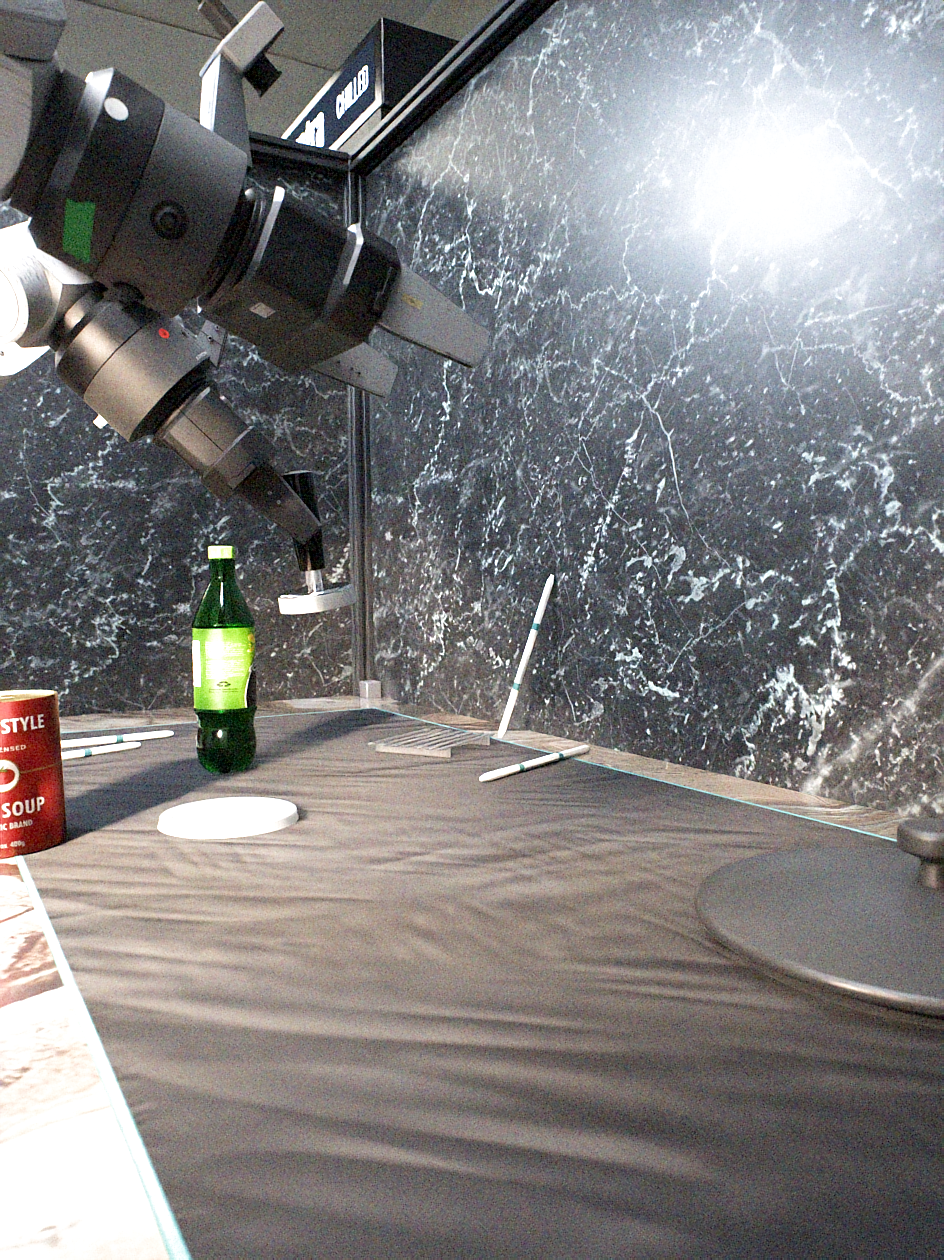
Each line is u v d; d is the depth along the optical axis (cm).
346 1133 33.9
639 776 95.3
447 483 143.4
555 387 118.8
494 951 50.4
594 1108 35.3
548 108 118.1
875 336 79.6
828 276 83.4
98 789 92.5
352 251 47.3
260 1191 30.8
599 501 112.0
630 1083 37.0
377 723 134.2
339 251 48.4
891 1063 38.4
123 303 47.3
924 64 75.2
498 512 131.3
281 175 160.5
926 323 75.7
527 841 71.8
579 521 115.5
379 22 171.5
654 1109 35.2
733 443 93.6
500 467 130.4
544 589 120.2
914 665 77.5
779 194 87.7
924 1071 37.8
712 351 95.6
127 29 309.9
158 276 45.9
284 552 163.0
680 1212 29.5
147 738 122.1
